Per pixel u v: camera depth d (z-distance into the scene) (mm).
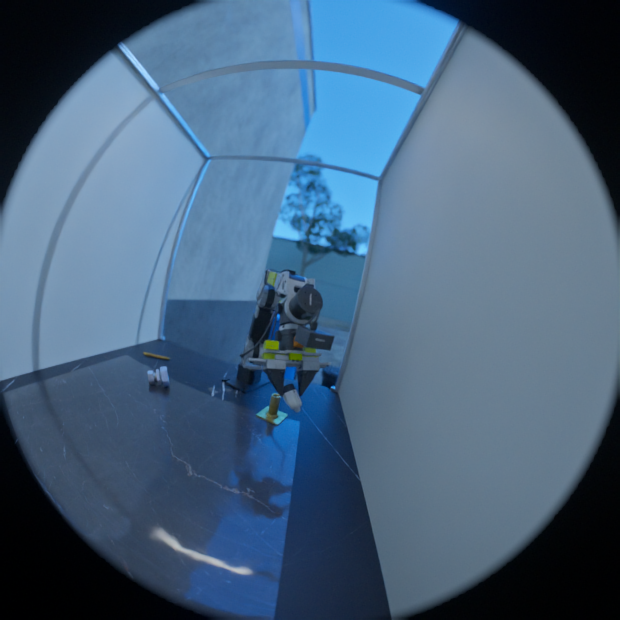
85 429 210
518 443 86
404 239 535
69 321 371
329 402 833
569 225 58
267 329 748
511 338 143
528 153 85
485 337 187
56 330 305
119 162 402
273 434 532
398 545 140
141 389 495
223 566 102
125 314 695
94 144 240
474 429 156
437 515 127
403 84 319
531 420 83
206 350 2131
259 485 324
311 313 440
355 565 136
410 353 383
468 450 149
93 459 160
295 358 465
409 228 505
